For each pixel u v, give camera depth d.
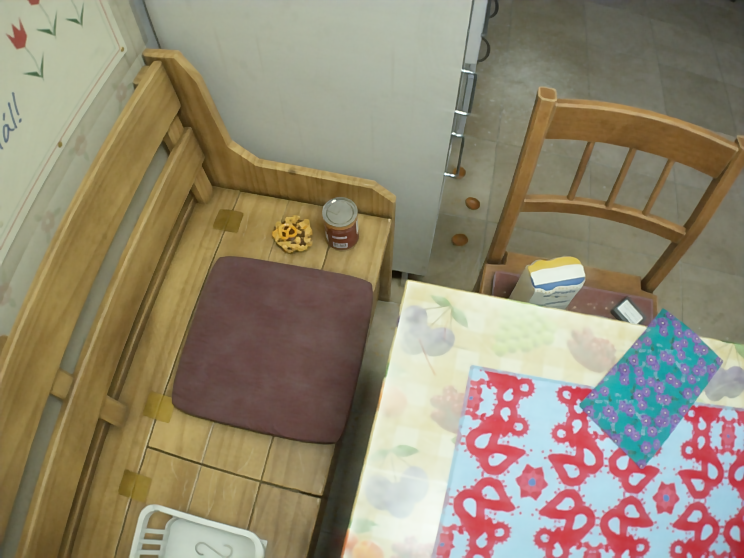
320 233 1.172
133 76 0.885
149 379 1.024
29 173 0.676
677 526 0.622
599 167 1.821
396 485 0.667
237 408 0.967
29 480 0.761
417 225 1.300
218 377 0.993
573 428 0.694
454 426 0.701
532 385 0.723
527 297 0.945
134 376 1.027
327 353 1.012
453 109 0.935
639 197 1.764
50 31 0.639
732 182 0.809
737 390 0.707
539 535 0.630
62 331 0.753
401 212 1.266
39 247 0.735
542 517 0.641
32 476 0.769
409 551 0.627
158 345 1.057
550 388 0.721
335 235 1.096
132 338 1.043
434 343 0.754
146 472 0.940
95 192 0.785
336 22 0.817
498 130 1.895
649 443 0.671
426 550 0.627
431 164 1.086
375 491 0.663
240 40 0.890
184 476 0.939
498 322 0.767
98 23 0.739
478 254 1.667
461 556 0.622
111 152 0.805
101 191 0.800
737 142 0.767
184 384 0.985
